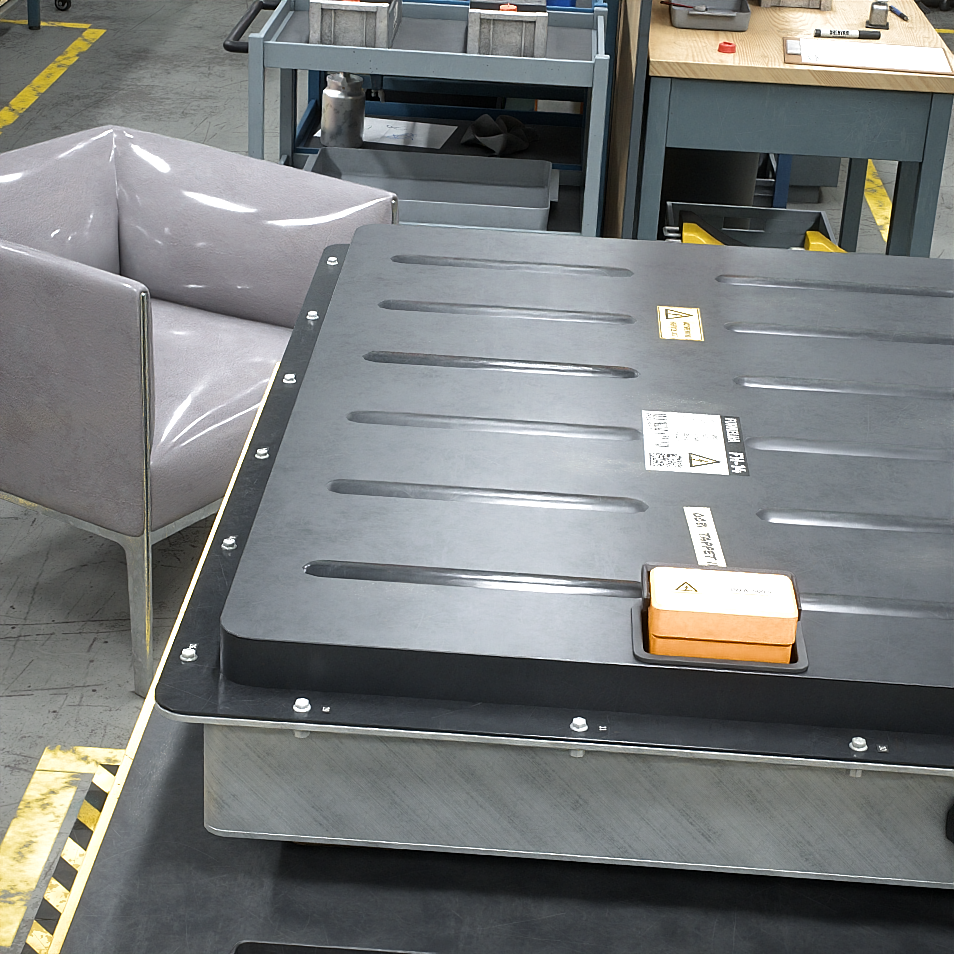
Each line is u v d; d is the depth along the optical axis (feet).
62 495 10.918
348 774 5.472
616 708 5.385
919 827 5.449
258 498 6.481
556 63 12.792
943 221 20.190
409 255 8.289
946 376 7.365
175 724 6.459
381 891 5.711
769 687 5.336
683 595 5.373
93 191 12.368
